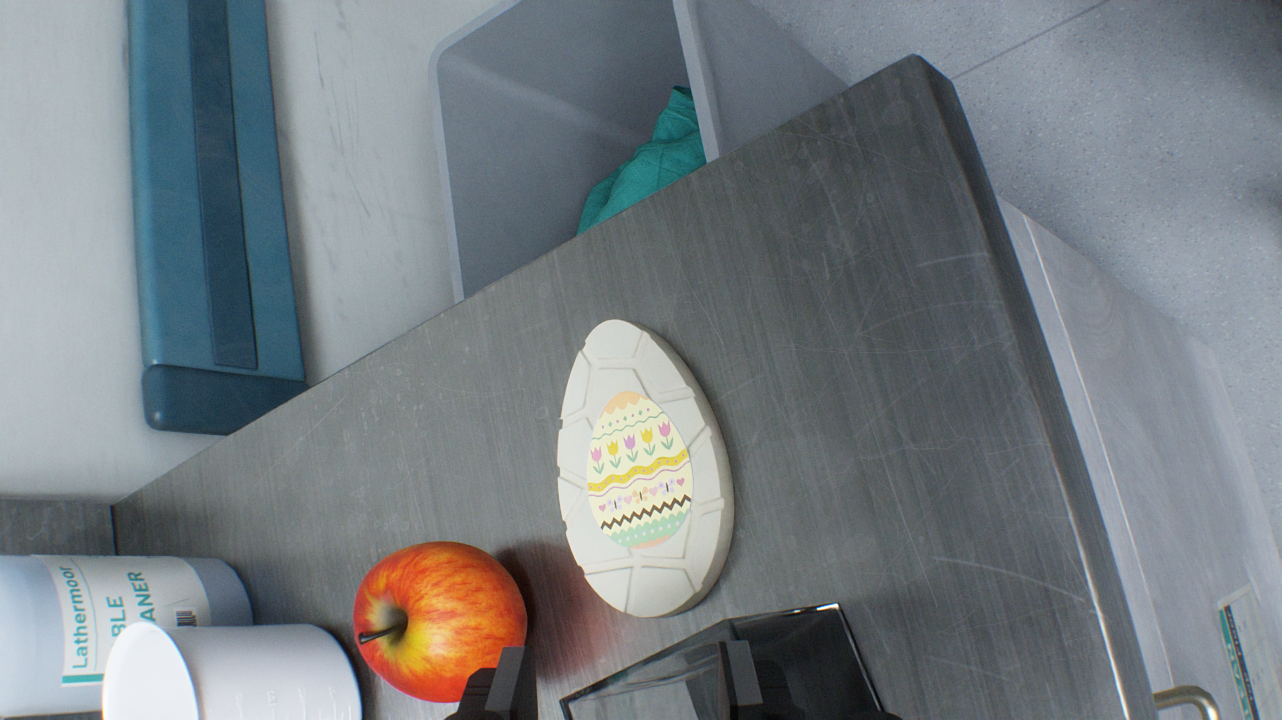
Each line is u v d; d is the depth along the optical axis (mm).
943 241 400
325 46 1119
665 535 445
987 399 383
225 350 860
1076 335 572
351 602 569
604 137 1314
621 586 456
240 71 980
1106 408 570
